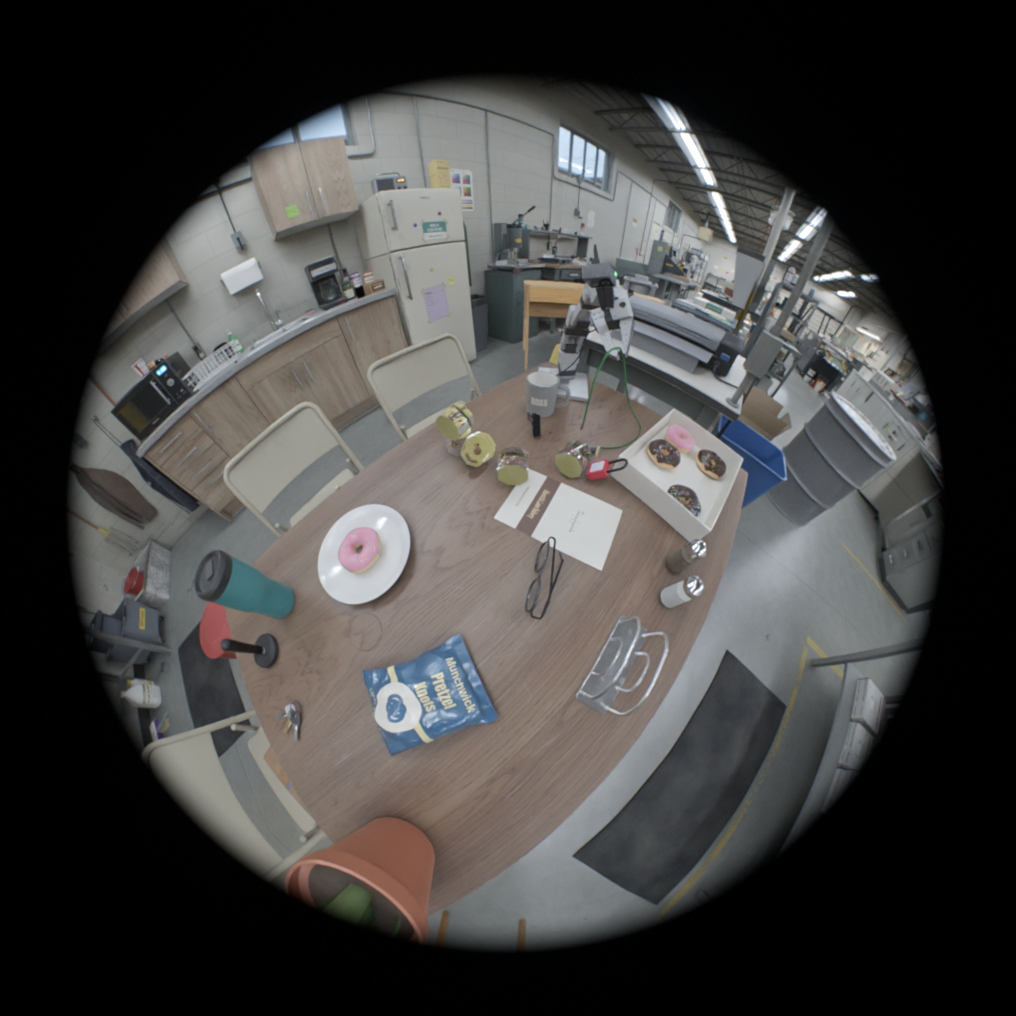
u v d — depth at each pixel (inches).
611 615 13.89
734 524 16.83
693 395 21.17
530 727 10.70
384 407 33.25
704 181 58.50
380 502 18.84
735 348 18.95
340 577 15.12
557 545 16.52
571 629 13.60
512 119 30.18
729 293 131.92
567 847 18.73
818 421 34.17
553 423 23.41
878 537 40.52
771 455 32.46
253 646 10.84
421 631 13.68
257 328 42.58
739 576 41.57
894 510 37.24
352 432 69.58
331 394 59.44
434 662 11.62
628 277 82.42
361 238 43.50
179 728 19.51
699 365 23.79
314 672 11.81
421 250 46.46
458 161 39.41
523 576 15.49
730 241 174.21
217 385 32.33
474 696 10.89
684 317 22.13
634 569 15.40
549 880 15.07
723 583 41.20
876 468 22.20
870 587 32.14
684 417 21.16
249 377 38.54
